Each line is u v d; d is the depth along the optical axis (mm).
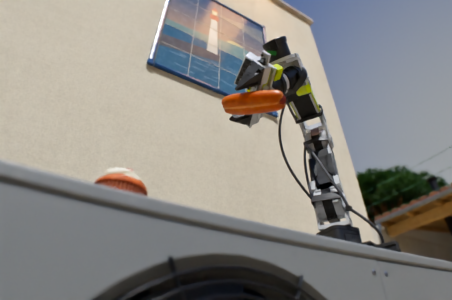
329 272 405
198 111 1167
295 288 375
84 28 1085
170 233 317
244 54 1566
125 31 1195
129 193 313
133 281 277
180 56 1275
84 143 846
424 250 6630
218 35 1534
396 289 460
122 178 379
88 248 267
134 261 282
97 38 1093
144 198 319
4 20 915
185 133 1071
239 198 1040
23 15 967
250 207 1044
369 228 1344
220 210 971
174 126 1061
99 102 948
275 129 1369
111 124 928
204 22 1532
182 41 1342
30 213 256
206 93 1250
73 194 283
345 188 1412
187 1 1561
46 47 950
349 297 399
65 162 788
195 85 1238
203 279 511
